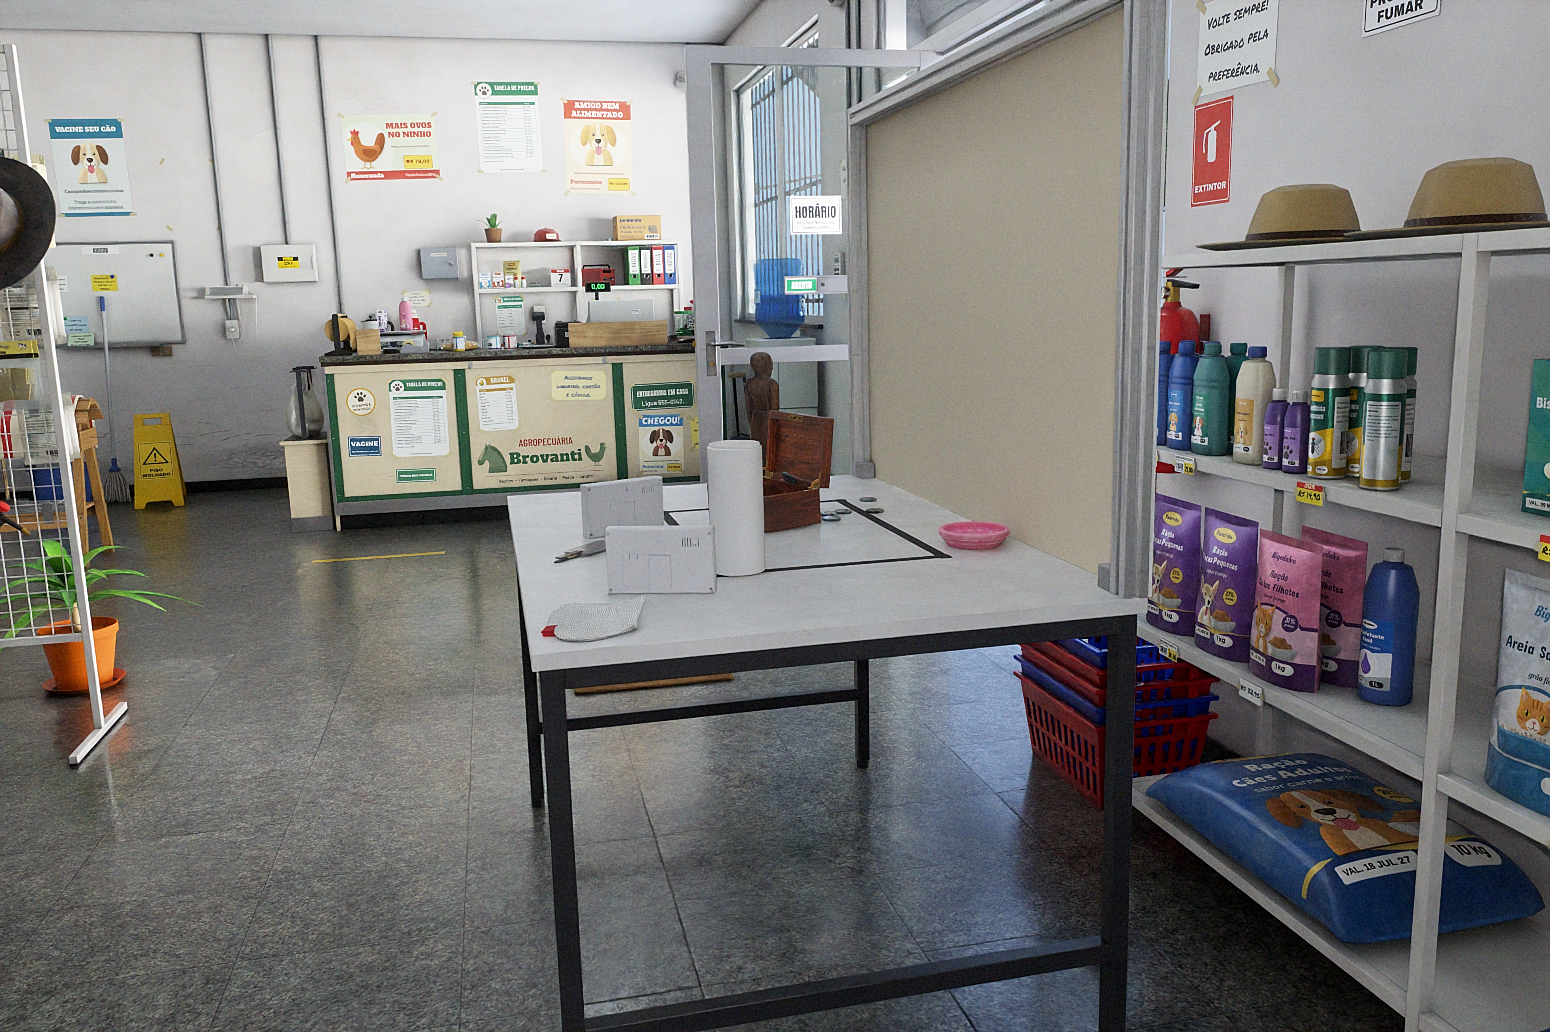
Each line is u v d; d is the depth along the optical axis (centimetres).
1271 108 263.2
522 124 815.1
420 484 658.0
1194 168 292.9
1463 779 169.8
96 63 752.2
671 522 240.0
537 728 285.4
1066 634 171.5
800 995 171.2
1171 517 246.1
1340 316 246.1
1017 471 212.4
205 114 770.7
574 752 323.6
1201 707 277.8
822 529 228.8
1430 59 218.5
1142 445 168.5
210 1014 207.5
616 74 823.7
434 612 475.1
